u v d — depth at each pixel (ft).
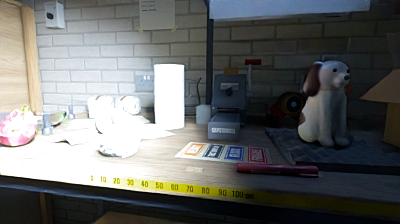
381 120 3.213
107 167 1.272
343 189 1.029
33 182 1.492
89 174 1.236
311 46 3.268
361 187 1.051
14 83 3.923
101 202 4.116
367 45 3.119
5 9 3.733
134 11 3.760
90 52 4.043
